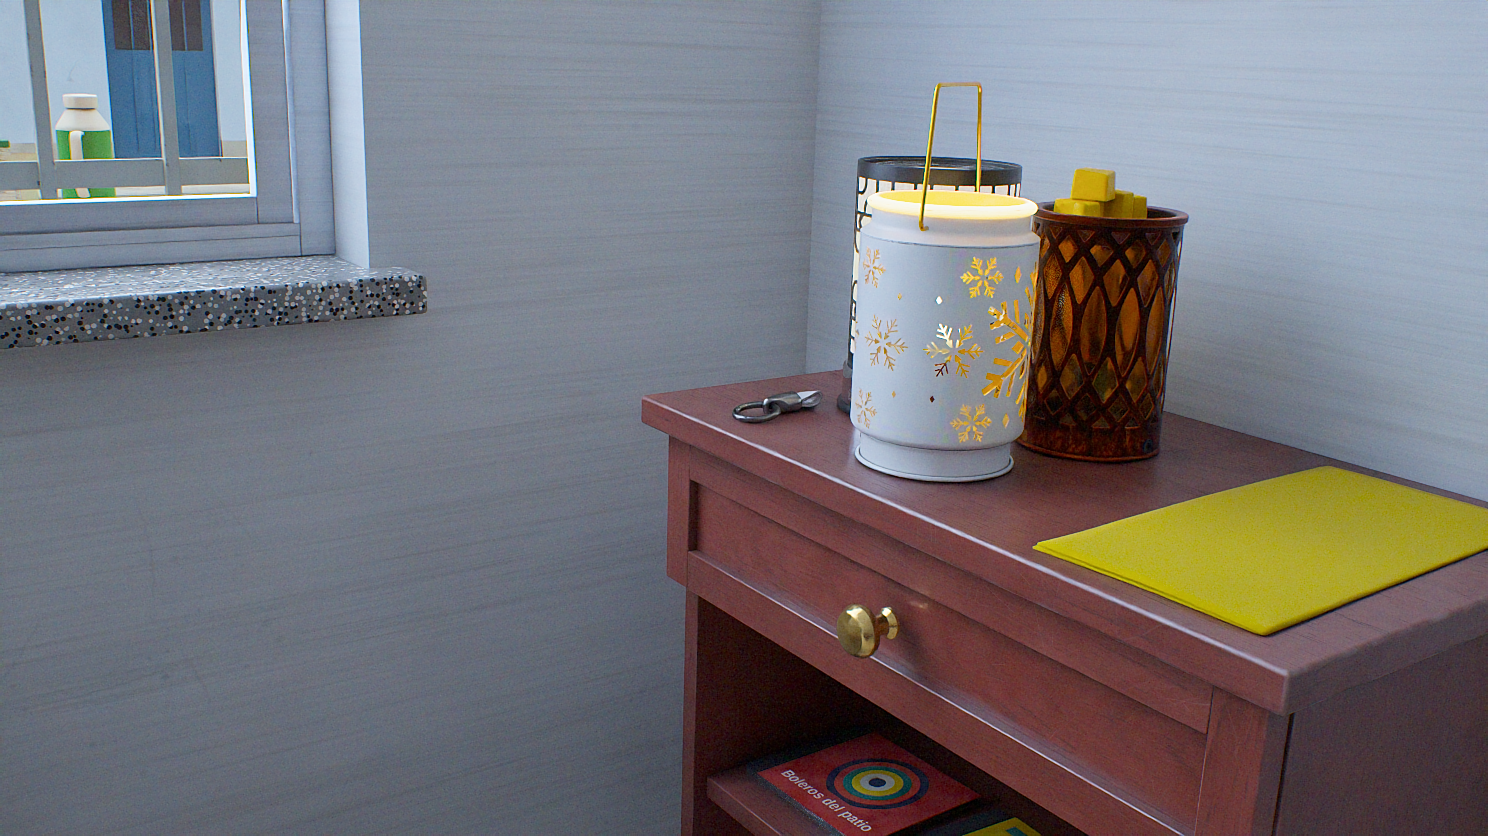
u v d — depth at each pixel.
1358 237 0.883
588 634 1.317
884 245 0.808
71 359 0.997
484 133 1.138
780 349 1.370
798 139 1.322
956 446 0.819
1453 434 0.847
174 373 1.041
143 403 1.033
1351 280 0.891
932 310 0.799
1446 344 0.844
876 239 0.813
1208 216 0.975
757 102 1.285
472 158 1.137
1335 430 0.913
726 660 1.084
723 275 1.309
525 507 1.245
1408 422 0.870
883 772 1.094
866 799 1.054
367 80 1.073
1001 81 1.123
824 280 1.350
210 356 1.053
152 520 1.057
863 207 0.944
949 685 0.805
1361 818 0.686
